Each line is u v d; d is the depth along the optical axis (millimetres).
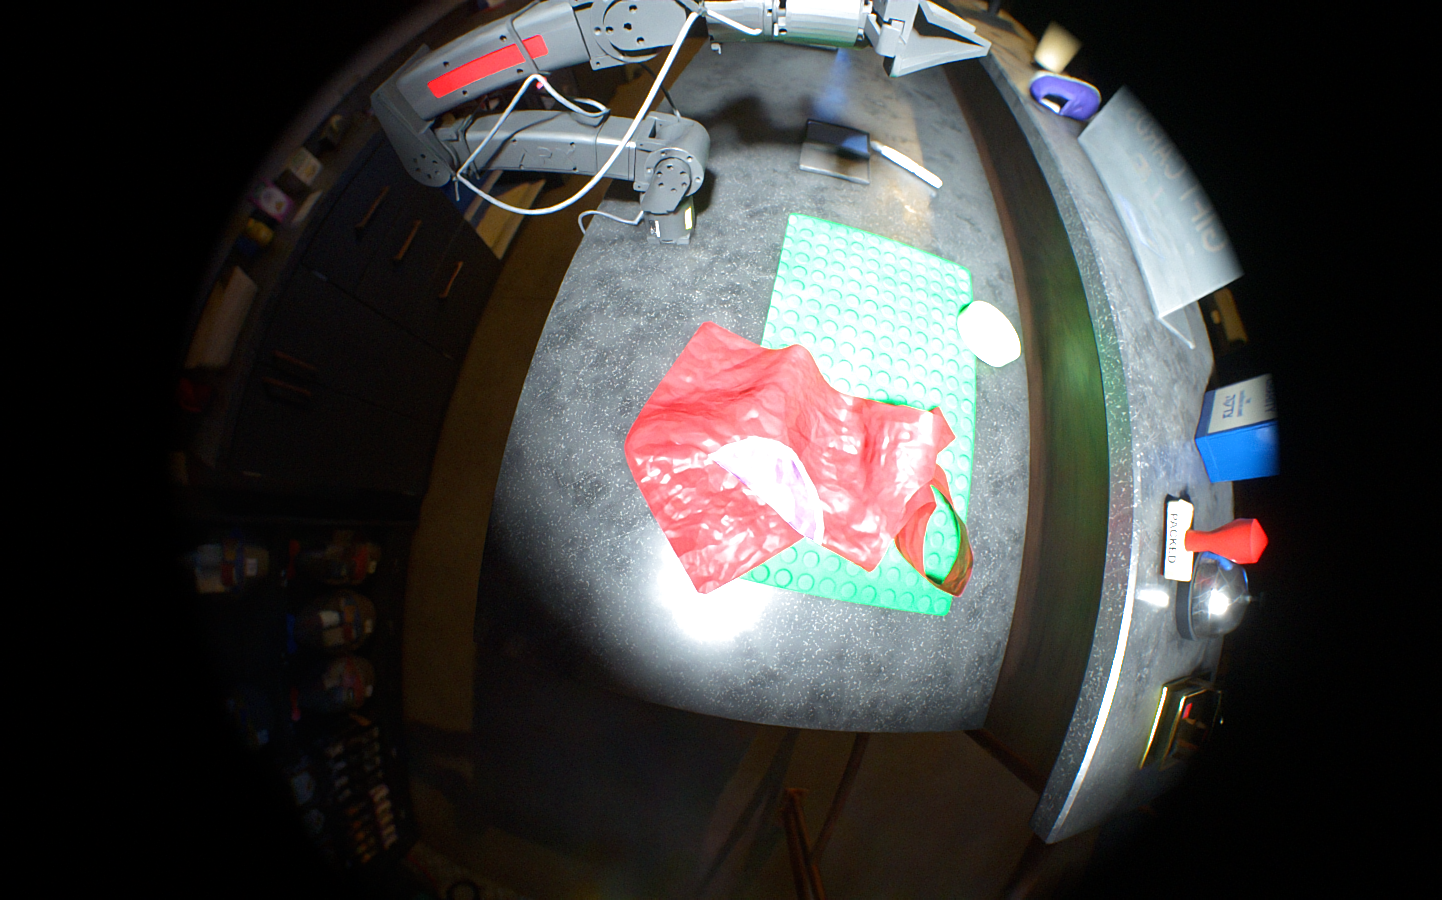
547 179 1409
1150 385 162
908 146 399
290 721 512
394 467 977
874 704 293
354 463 798
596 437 333
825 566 310
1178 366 165
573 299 356
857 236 362
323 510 822
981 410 333
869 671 298
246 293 374
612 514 322
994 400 335
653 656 304
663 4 107
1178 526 132
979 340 321
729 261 360
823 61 446
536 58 138
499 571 315
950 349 340
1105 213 189
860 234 362
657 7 109
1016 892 184
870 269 354
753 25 124
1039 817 135
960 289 352
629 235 368
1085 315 245
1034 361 331
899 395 332
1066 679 208
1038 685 237
